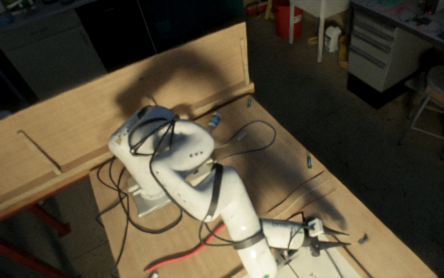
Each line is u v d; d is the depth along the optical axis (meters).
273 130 1.258
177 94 1.272
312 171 1.098
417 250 1.691
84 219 1.980
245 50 1.302
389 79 2.301
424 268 0.824
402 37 2.019
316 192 1.034
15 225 1.964
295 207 0.999
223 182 0.648
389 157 2.188
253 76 3.008
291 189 1.050
